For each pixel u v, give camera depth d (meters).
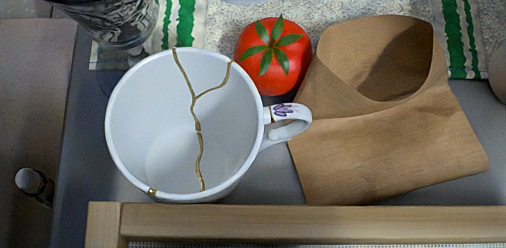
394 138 0.393
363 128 0.403
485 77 0.419
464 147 0.385
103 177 0.396
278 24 0.381
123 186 0.394
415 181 0.376
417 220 0.299
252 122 0.326
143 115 0.357
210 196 0.297
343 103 0.358
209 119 0.390
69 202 0.389
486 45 0.428
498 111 0.414
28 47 0.865
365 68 0.417
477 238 0.297
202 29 0.431
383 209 0.301
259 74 0.374
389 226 0.298
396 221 0.299
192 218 0.299
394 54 0.413
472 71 0.420
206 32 0.430
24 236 0.765
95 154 0.401
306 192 0.380
